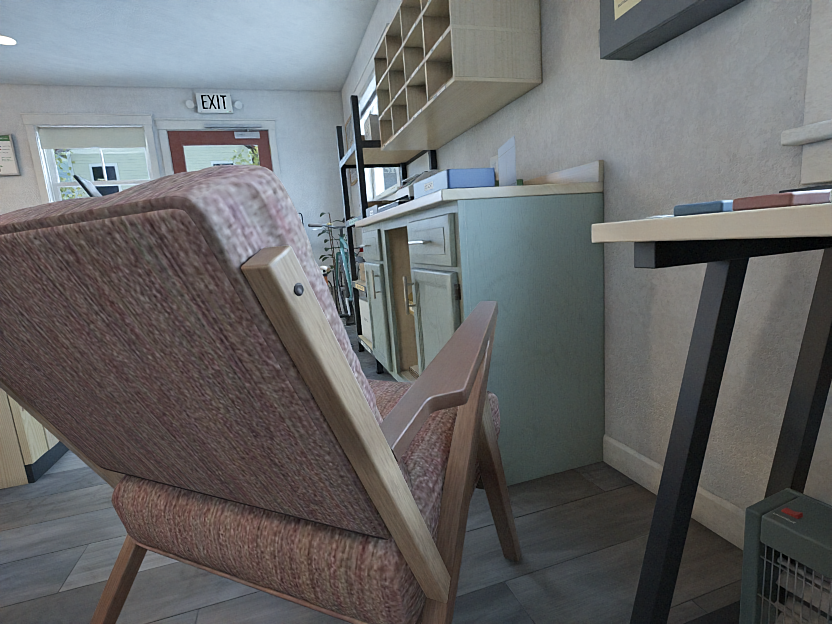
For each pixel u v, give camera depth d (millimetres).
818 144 749
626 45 1010
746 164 879
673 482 671
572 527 1099
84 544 1184
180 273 334
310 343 336
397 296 2004
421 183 1303
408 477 555
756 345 904
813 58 738
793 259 820
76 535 1226
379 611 569
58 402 624
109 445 667
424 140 2170
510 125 1686
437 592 576
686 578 914
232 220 309
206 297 342
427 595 597
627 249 1203
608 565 966
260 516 654
